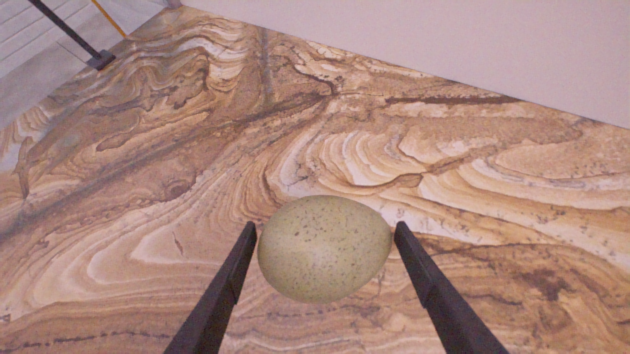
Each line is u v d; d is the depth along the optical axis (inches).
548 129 11.76
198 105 17.68
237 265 3.72
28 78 99.36
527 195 10.52
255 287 10.85
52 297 12.54
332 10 15.41
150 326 10.92
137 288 11.89
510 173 11.11
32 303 12.59
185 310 10.96
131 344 10.71
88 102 20.65
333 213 4.28
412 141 12.87
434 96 14.01
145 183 15.05
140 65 21.93
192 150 15.64
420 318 9.18
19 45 104.01
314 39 18.45
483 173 11.34
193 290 11.32
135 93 19.95
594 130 11.32
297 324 9.86
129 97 19.84
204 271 11.65
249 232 4.47
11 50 102.95
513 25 10.50
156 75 20.64
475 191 11.02
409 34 13.62
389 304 9.58
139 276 12.17
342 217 4.25
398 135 13.22
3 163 18.81
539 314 8.59
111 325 11.27
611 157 10.61
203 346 2.66
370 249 4.16
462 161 11.82
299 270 3.89
